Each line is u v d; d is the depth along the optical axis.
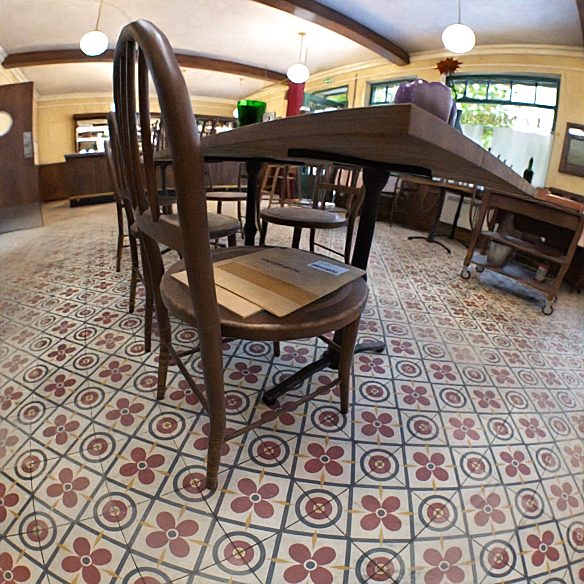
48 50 2.072
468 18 1.562
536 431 0.629
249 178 1.019
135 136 0.267
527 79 1.936
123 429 0.604
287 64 3.898
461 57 2.335
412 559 0.347
